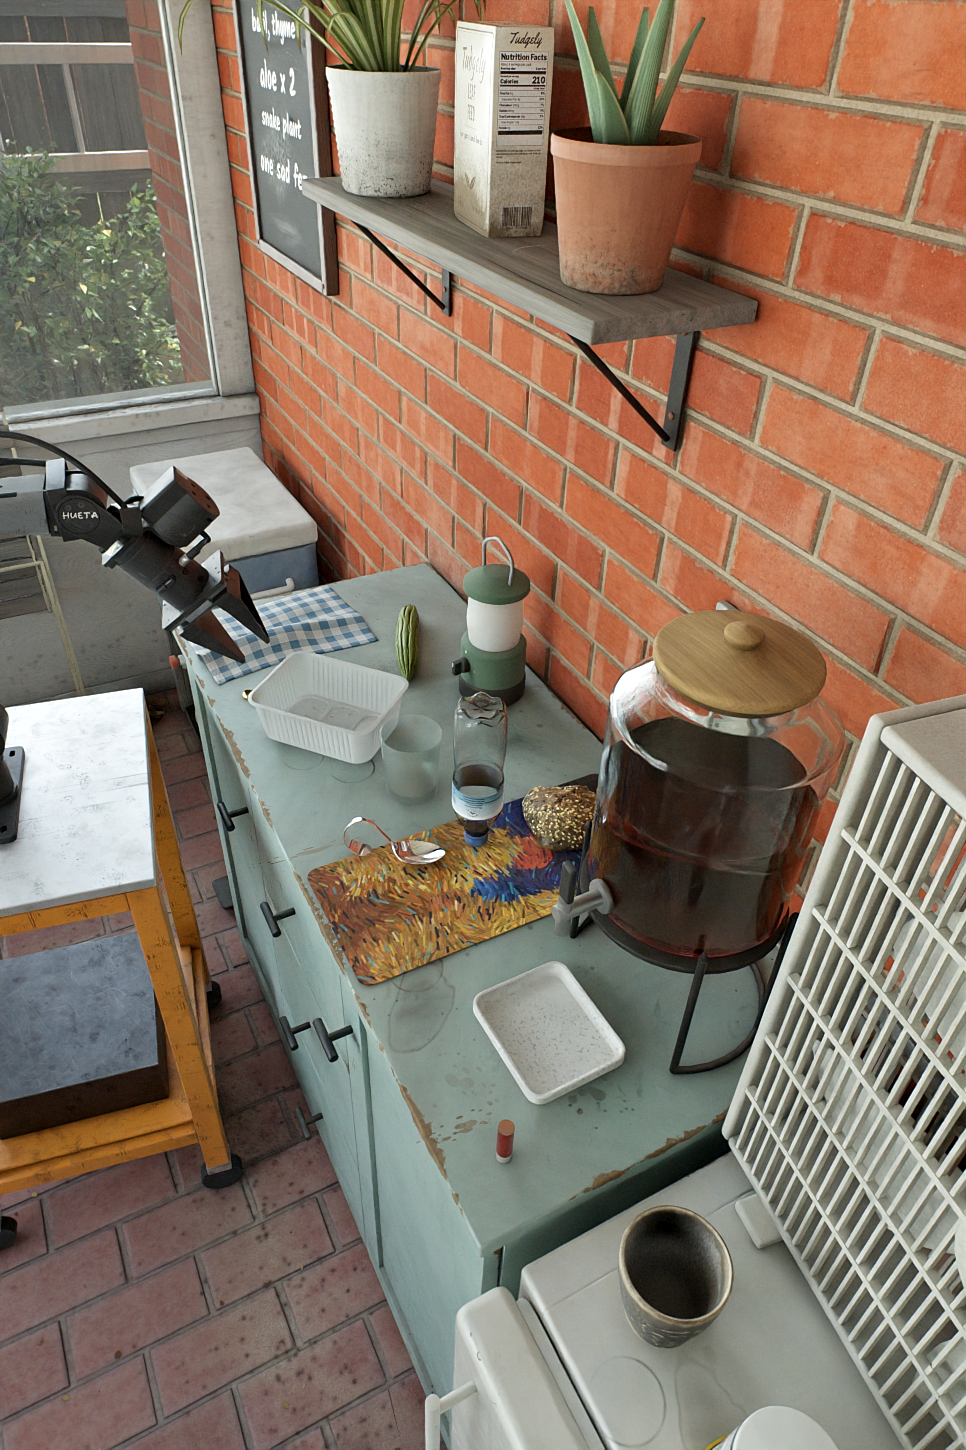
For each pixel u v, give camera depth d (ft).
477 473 4.737
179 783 8.189
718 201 2.836
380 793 4.006
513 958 3.352
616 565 3.849
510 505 4.518
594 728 4.368
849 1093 2.362
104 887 3.821
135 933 5.594
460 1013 3.169
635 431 3.500
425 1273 3.787
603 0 3.045
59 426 7.359
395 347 5.222
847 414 2.631
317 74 5.033
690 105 2.834
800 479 2.843
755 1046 2.588
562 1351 2.466
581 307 2.673
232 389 7.916
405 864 3.679
